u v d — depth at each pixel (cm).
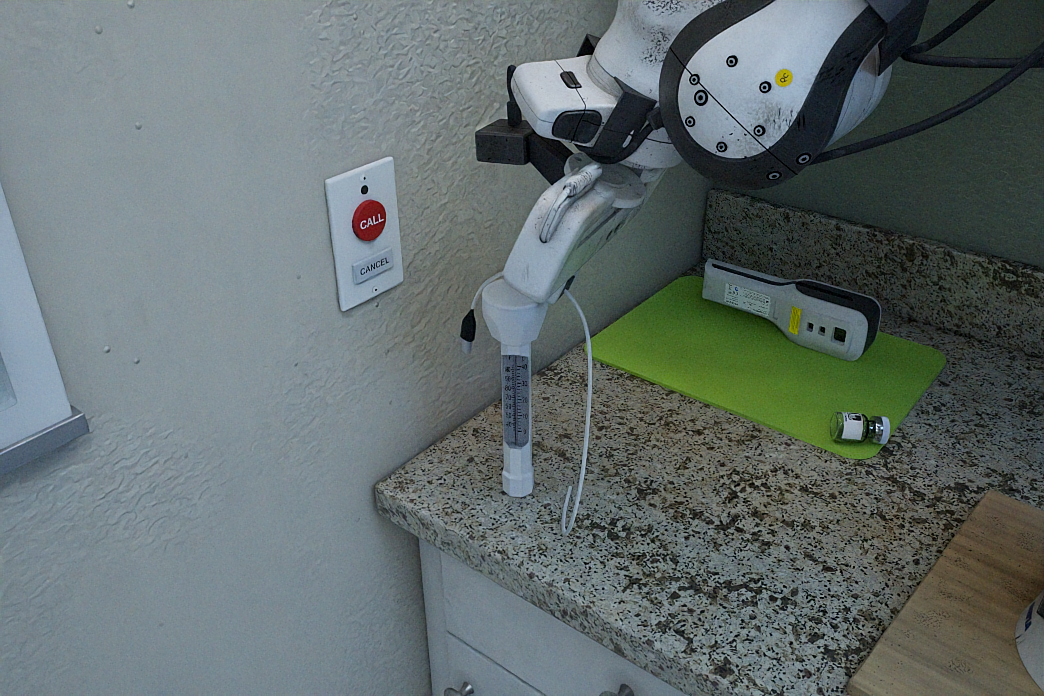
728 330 111.5
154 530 70.1
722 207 124.2
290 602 85.0
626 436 94.1
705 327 112.2
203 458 71.6
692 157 51.8
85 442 63.1
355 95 72.1
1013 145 100.7
